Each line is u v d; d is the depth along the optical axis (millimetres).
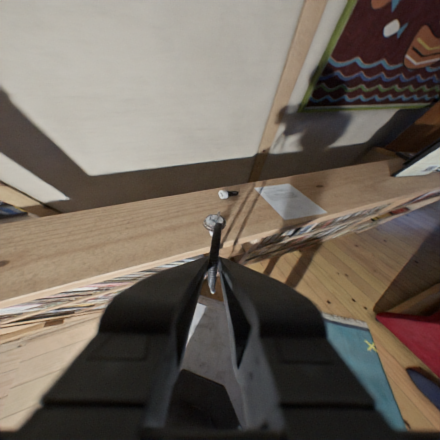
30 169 573
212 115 601
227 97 561
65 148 547
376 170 510
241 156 841
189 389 239
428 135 891
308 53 517
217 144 726
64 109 456
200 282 85
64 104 446
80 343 766
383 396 684
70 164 601
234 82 526
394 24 508
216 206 352
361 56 564
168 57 426
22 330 457
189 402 230
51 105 440
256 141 781
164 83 473
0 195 611
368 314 929
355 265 1175
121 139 577
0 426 582
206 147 722
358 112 818
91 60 390
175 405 224
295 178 459
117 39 374
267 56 491
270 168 1017
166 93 496
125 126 543
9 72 368
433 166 449
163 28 380
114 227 298
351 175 480
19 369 695
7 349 745
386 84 702
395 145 1024
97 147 576
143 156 665
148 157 677
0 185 577
